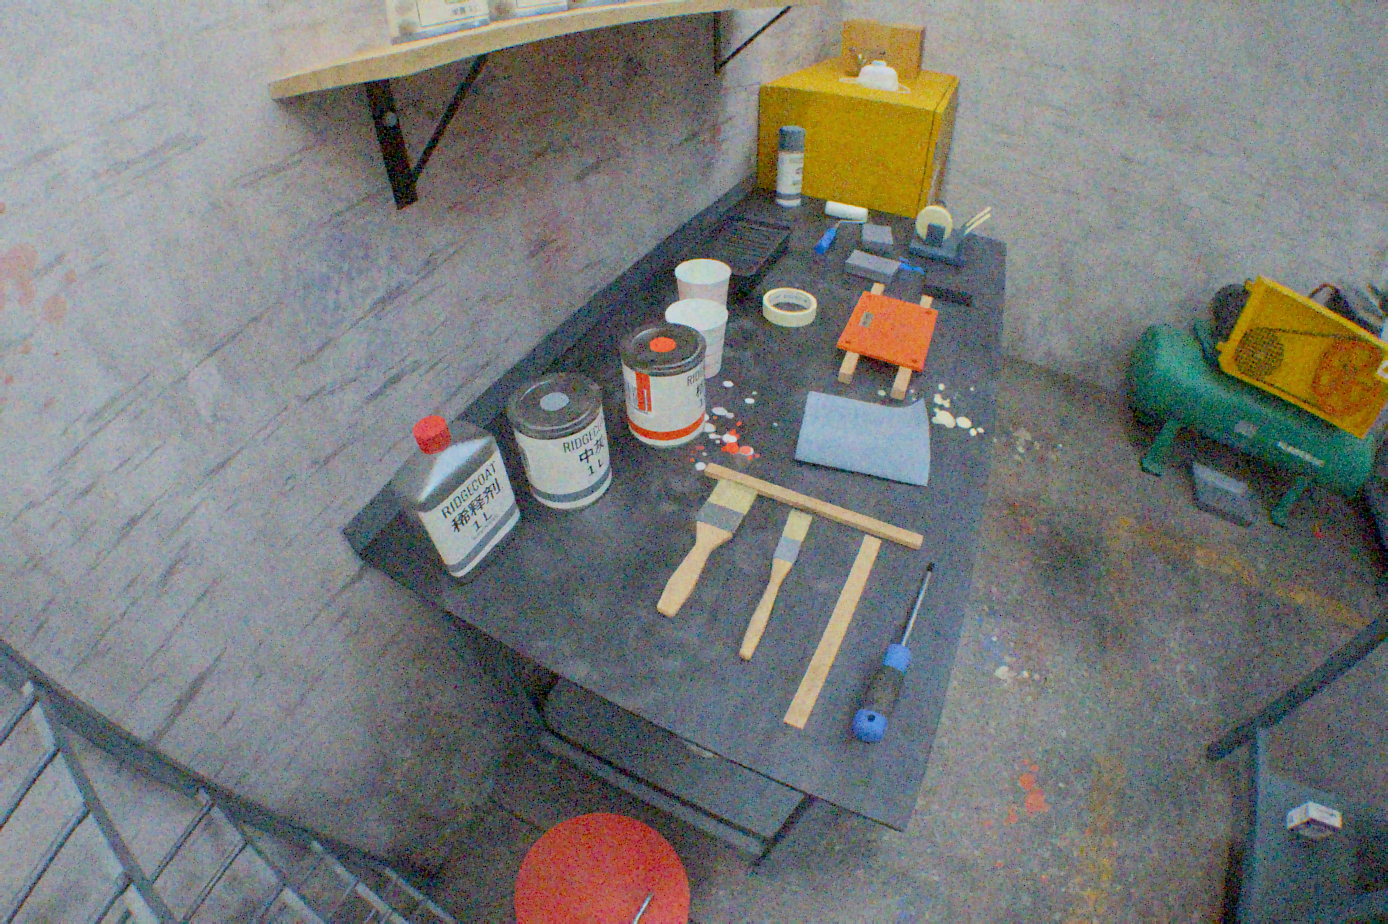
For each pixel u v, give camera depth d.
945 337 0.950
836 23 1.707
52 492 0.327
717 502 0.695
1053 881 0.959
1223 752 1.016
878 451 0.732
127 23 0.252
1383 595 1.222
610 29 0.760
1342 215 1.105
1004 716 1.263
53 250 0.278
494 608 0.620
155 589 0.439
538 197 0.775
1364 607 1.218
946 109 1.265
